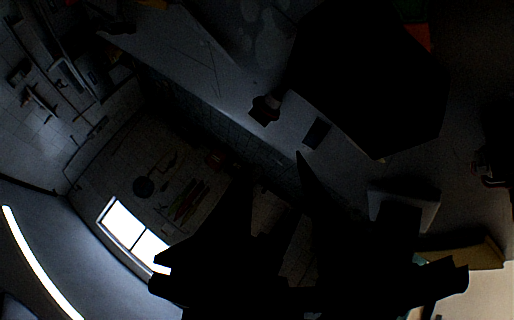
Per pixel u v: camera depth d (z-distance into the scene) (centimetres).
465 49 5.1
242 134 220.8
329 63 6.9
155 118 326.5
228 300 6.3
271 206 313.5
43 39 87.9
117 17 17.3
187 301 8.2
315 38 6.4
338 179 23.9
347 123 9.2
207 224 9.8
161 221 265.4
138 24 19.8
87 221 229.4
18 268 53.7
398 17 6.3
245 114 24.5
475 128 7.4
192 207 224.1
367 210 25.4
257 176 260.7
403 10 5.8
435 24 5.6
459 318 36.8
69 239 155.5
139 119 303.5
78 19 90.9
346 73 6.7
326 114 10.1
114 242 232.4
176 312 198.9
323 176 25.5
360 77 6.3
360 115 8.0
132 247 246.1
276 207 314.7
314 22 5.9
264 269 225.4
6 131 88.5
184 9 13.9
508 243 8.0
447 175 11.8
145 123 318.3
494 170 5.6
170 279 8.3
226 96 23.6
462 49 5.3
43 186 172.4
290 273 275.6
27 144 125.2
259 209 307.4
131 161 287.4
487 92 5.4
